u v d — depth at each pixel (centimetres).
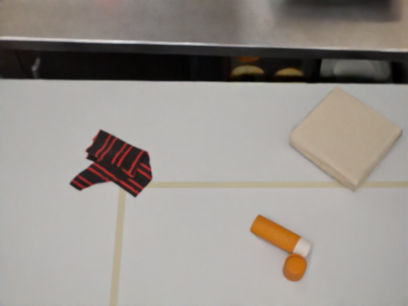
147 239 132.0
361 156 135.6
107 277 128.3
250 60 199.2
